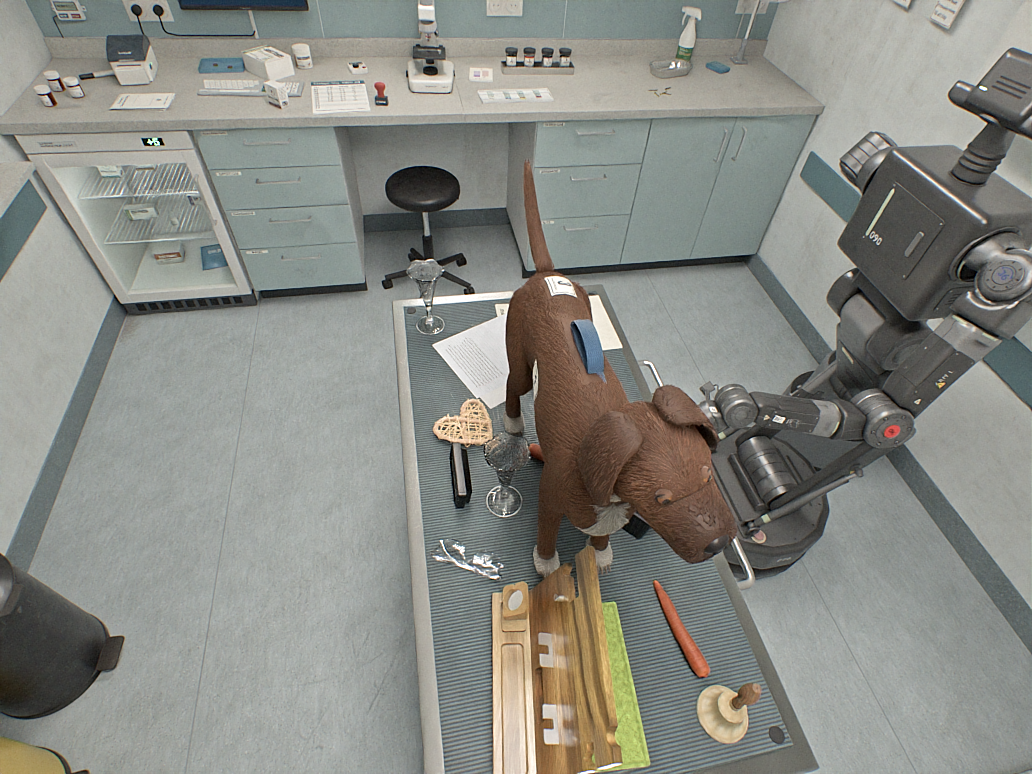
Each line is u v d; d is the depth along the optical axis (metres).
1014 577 1.880
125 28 2.258
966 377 1.968
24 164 1.688
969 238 1.015
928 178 1.082
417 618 0.973
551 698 0.831
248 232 2.390
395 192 2.408
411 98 2.240
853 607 1.914
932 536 2.115
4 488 1.762
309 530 1.969
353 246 2.542
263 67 2.224
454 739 0.856
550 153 2.396
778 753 0.875
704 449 0.571
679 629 0.964
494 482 1.157
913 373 1.077
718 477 1.924
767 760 0.868
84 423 2.196
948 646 1.848
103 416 2.228
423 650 0.940
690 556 0.549
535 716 0.857
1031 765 1.637
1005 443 1.860
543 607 0.924
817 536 1.807
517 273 3.001
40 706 1.517
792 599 1.919
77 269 2.276
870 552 2.054
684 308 2.900
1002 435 1.867
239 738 1.555
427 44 2.280
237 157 2.152
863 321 1.333
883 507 2.185
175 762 1.510
